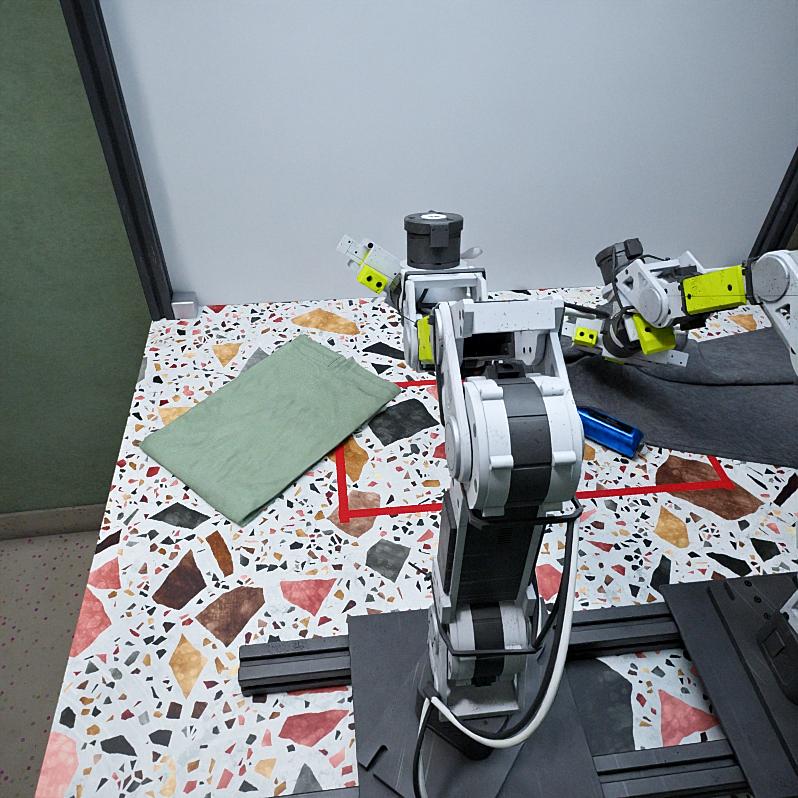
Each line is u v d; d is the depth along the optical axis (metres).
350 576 0.832
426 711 0.569
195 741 0.687
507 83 1.028
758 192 1.217
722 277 0.670
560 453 0.391
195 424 1.004
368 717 0.664
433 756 0.630
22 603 1.645
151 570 0.831
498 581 0.526
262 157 1.061
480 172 1.124
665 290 0.768
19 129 1.092
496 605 0.551
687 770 0.647
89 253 1.260
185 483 0.923
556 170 1.138
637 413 1.052
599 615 0.757
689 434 1.021
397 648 0.717
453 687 0.602
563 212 1.196
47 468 1.632
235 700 0.718
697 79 1.060
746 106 1.101
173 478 0.939
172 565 0.837
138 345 1.422
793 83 1.084
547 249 1.247
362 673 0.696
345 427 0.997
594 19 0.980
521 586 0.532
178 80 0.968
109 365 1.446
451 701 0.593
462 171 1.119
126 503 0.906
